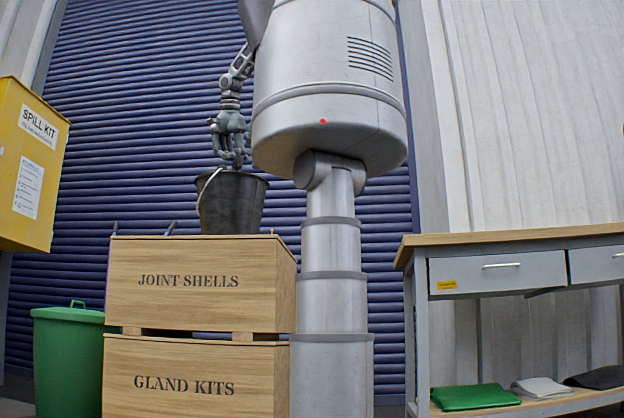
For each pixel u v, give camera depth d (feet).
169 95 13.723
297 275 3.106
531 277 5.103
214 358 4.902
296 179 3.362
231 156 6.057
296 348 2.894
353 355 2.776
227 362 4.869
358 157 3.416
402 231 11.460
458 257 5.327
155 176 12.957
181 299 5.160
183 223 12.355
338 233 3.073
